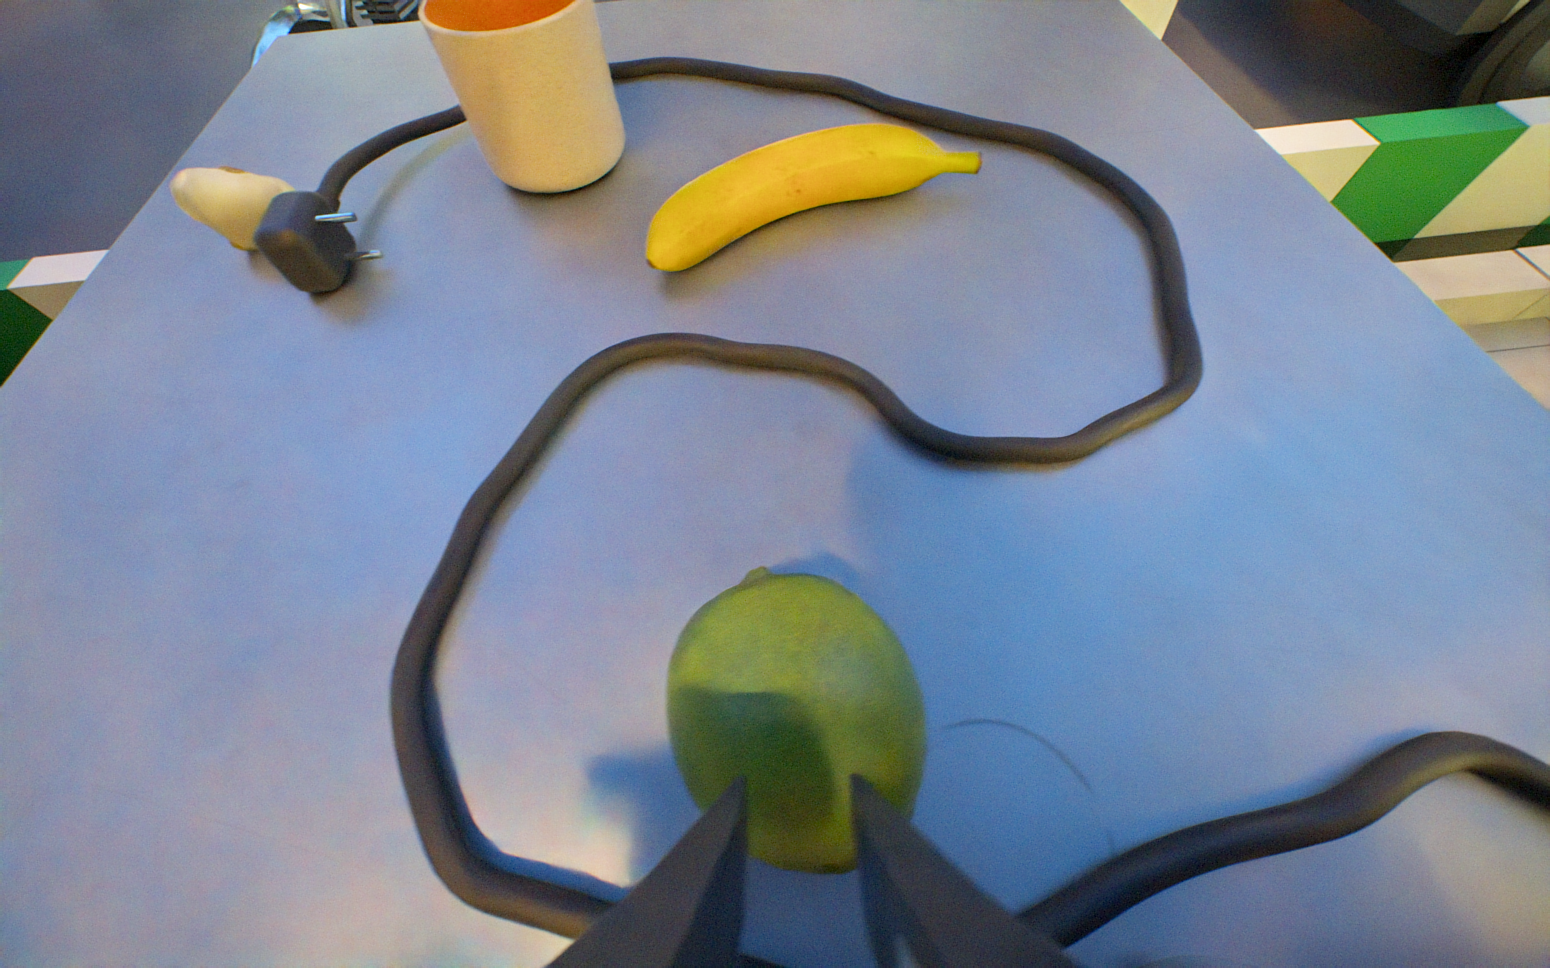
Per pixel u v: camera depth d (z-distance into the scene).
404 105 0.388
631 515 0.213
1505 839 0.150
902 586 0.194
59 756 0.179
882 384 0.229
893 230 0.293
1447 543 0.192
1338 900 0.145
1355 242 0.271
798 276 0.278
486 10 0.302
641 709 0.177
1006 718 0.171
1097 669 0.177
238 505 0.224
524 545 0.209
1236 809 0.156
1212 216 0.286
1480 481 0.204
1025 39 0.394
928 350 0.249
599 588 0.199
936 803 0.160
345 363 0.262
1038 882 0.150
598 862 0.157
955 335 0.253
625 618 0.193
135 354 0.272
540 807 0.165
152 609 0.203
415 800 0.159
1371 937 0.141
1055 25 0.402
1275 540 0.196
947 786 0.162
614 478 0.222
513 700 0.181
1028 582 0.192
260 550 0.213
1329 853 0.150
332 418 0.245
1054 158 0.319
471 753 0.173
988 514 0.206
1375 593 0.185
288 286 0.293
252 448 0.239
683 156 0.338
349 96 0.399
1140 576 0.192
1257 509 0.202
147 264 0.309
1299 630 0.180
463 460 0.230
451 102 0.387
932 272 0.275
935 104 0.355
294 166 0.354
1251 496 0.205
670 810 0.163
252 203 0.287
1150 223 0.277
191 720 0.182
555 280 0.286
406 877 0.157
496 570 0.204
